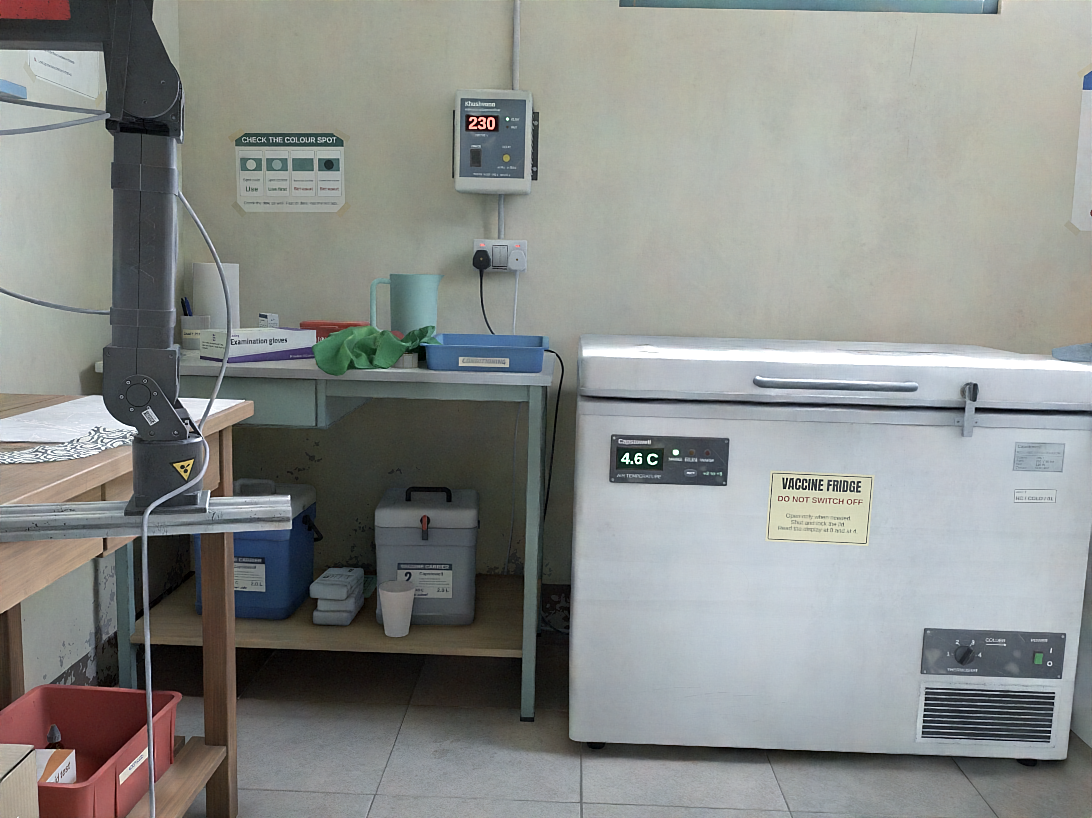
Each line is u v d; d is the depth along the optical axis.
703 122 2.661
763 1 2.633
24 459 1.205
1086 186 2.651
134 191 0.854
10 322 1.909
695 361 1.992
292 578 2.422
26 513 0.900
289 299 2.759
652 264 2.716
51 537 0.873
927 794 2.001
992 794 2.007
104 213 2.279
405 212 2.717
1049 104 2.628
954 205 2.671
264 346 2.281
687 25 2.628
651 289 2.726
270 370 2.159
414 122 2.683
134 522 0.890
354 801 1.918
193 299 2.646
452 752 2.121
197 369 2.163
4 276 1.884
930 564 2.032
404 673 2.525
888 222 2.682
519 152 2.583
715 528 2.035
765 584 2.048
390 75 2.669
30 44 0.834
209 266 2.598
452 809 1.899
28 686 2.014
